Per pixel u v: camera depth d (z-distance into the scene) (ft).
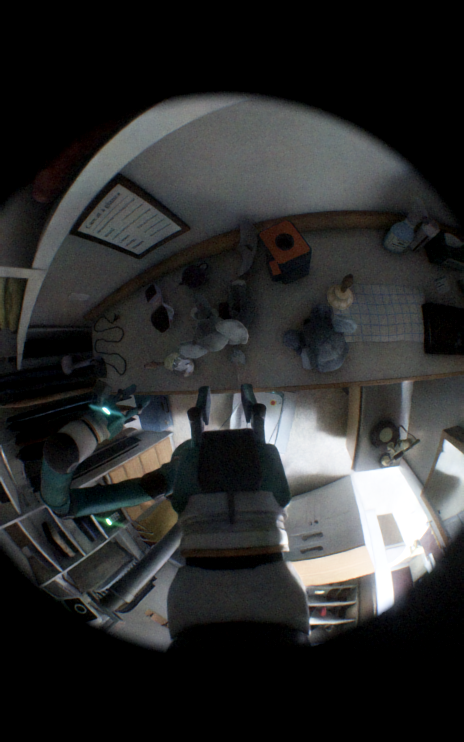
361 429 2.615
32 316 1.909
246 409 0.575
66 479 0.633
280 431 4.251
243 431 0.323
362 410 2.607
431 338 0.951
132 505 1.390
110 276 1.888
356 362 1.398
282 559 0.180
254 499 0.241
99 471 3.604
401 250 0.884
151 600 2.469
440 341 0.891
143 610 1.918
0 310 0.352
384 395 2.336
